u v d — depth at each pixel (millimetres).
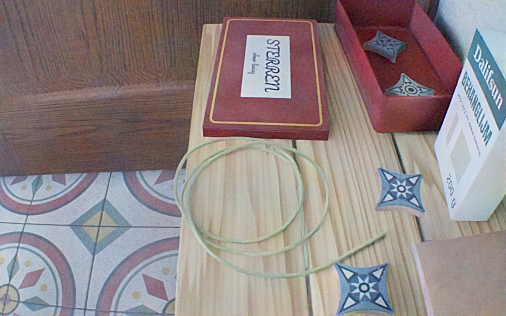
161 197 958
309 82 474
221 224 371
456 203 358
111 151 940
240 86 470
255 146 426
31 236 879
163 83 821
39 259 842
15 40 697
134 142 923
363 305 310
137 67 779
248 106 448
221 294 328
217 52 513
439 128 439
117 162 968
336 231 365
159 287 813
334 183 399
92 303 783
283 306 321
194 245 357
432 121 430
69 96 815
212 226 369
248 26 552
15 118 838
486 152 302
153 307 784
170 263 849
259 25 554
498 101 282
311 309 325
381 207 373
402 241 357
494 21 412
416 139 437
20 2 639
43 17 670
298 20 563
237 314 316
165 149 946
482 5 433
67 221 910
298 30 546
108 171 990
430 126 436
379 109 419
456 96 369
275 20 563
